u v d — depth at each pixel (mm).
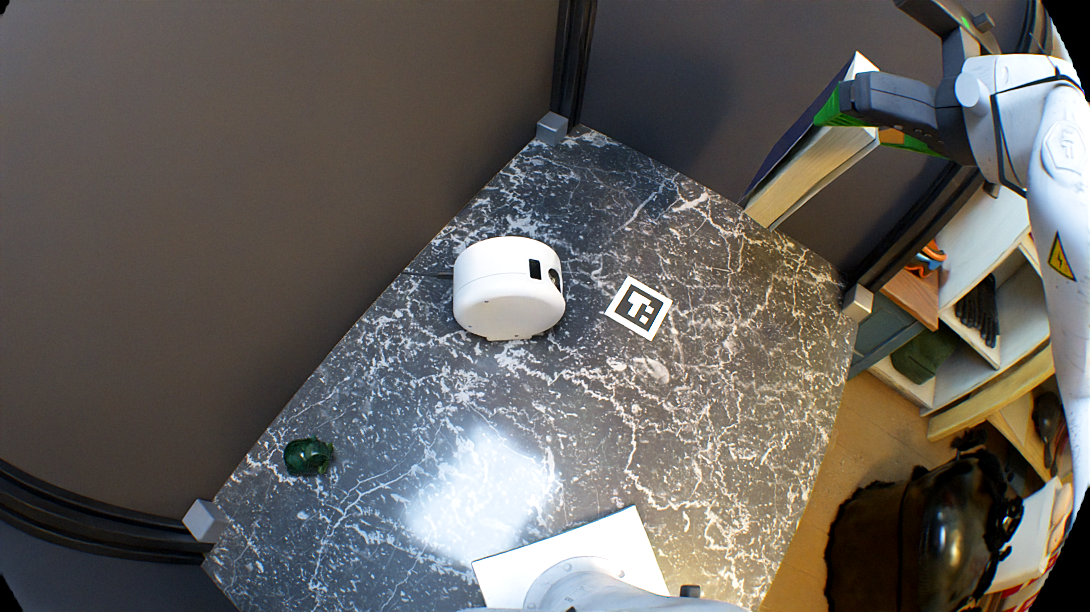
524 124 664
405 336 545
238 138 272
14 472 138
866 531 873
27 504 133
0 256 120
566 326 559
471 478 466
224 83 235
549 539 423
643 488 464
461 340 545
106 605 170
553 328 557
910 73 344
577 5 525
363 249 487
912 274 936
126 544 263
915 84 167
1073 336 64
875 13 325
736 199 666
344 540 421
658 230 639
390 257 545
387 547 422
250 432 448
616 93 653
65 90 129
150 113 196
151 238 241
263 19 231
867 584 780
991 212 726
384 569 410
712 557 423
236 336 368
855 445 1156
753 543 429
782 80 473
